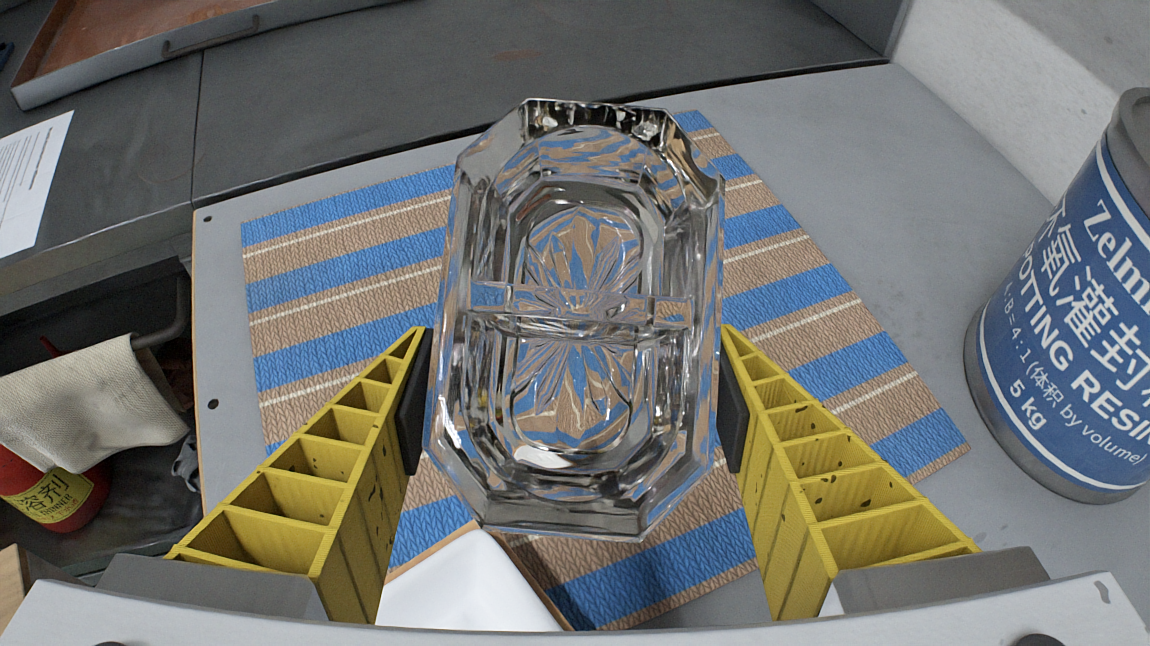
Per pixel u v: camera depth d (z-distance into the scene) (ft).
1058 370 0.968
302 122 1.693
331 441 0.329
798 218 1.510
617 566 0.988
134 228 1.470
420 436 0.408
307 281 1.321
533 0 2.163
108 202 1.493
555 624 0.787
